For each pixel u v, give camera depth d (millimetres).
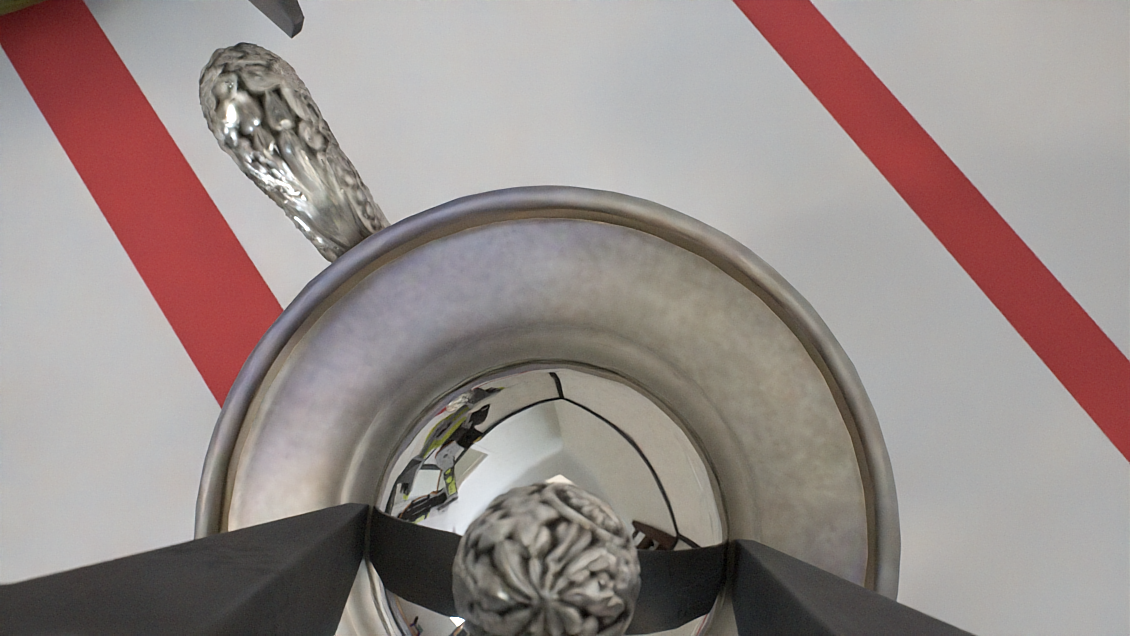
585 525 67
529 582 63
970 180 375
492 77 353
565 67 361
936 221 363
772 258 343
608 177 345
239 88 111
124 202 307
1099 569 317
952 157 378
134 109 321
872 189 364
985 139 385
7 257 293
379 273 116
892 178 368
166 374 287
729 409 113
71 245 298
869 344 336
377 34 352
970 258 359
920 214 363
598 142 350
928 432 326
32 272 293
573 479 89
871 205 361
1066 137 393
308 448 112
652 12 380
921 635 68
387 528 93
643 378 104
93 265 297
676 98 365
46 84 319
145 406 282
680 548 91
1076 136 394
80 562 262
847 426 118
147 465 276
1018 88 400
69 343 286
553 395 95
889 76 389
